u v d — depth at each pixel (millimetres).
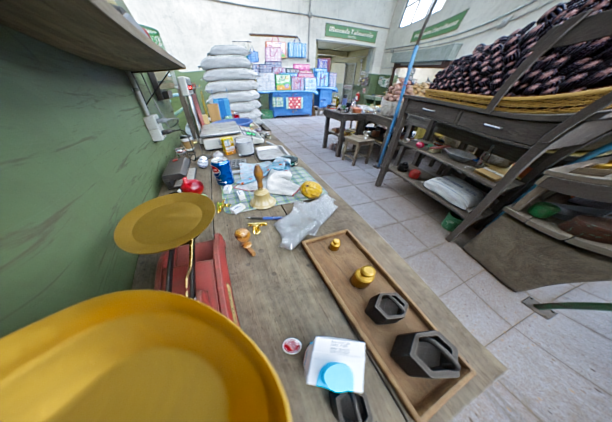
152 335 149
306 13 4461
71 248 241
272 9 4194
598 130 810
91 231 291
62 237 232
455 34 3895
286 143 3491
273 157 908
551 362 785
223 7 3939
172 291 286
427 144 1691
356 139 2437
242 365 127
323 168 2601
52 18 212
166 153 832
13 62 254
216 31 4219
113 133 419
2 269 175
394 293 303
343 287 362
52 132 257
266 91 4809
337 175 2436
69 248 238
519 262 994
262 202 564
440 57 4141
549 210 851
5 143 207
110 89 427
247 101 3390
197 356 146
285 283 378
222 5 3913
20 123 226
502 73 848
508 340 839
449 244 1465
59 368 123
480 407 663
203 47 4406
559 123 721
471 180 2095
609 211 903
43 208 218
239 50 2576
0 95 224
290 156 853
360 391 143
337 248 429
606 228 729
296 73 4788
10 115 222
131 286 353
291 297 352
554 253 844
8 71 243
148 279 369
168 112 965
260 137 1057
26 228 197
